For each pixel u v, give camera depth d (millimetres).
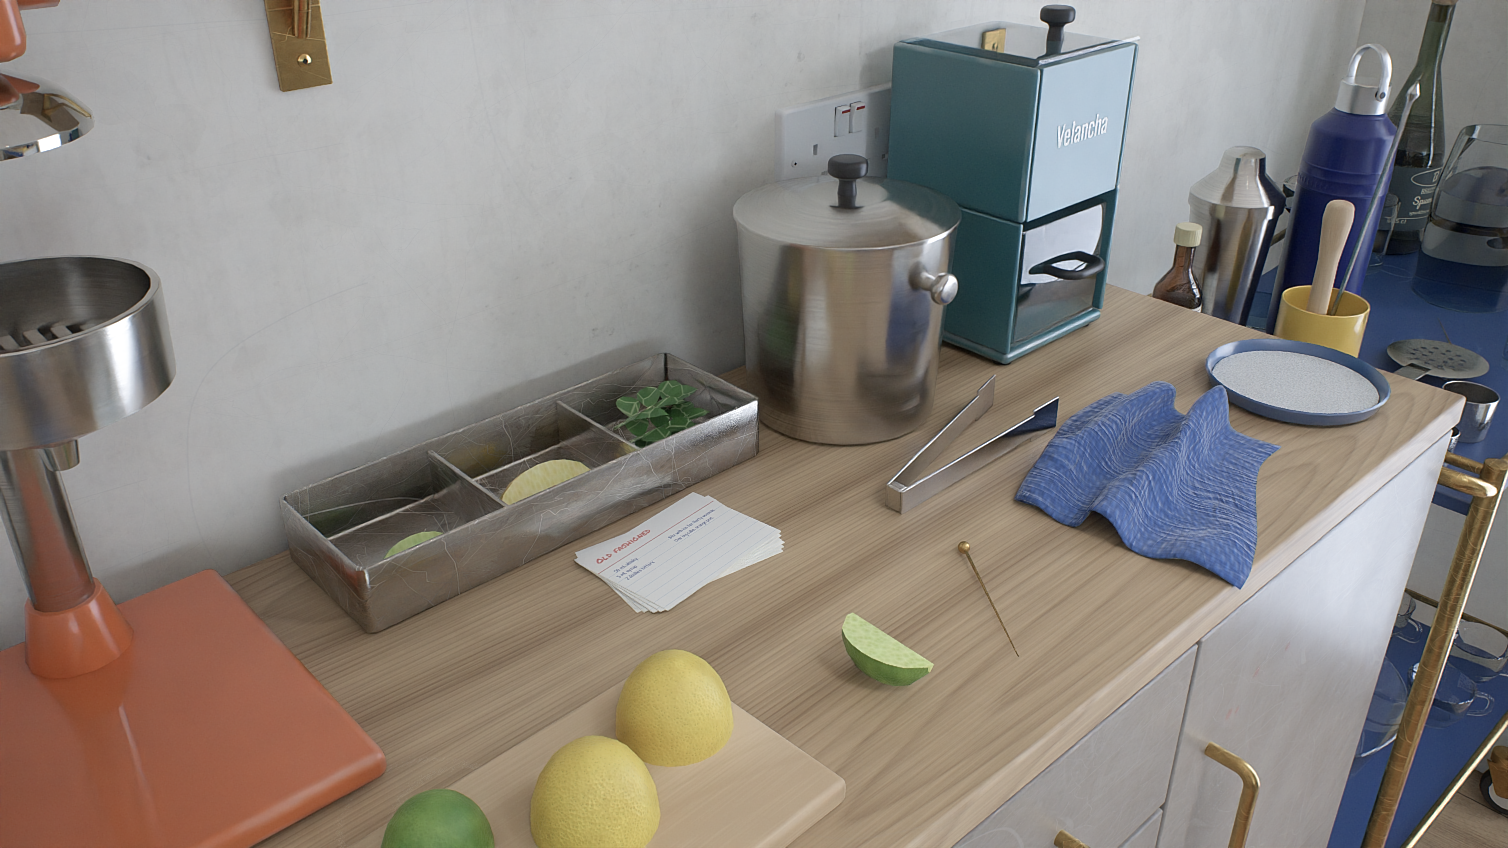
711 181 926
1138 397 883
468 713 628
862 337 824
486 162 787
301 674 626
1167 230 1449
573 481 746
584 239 862
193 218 673
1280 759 932
